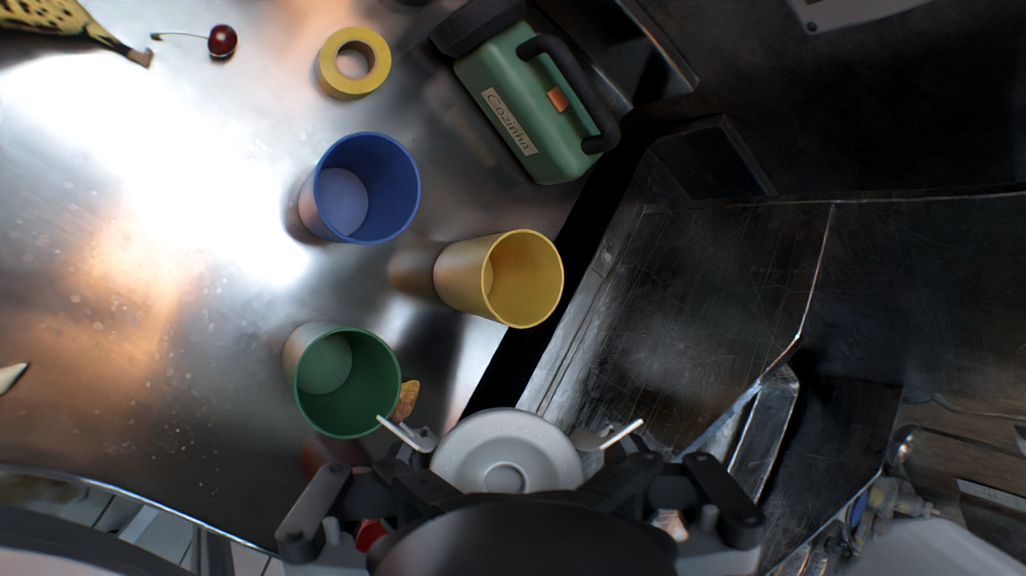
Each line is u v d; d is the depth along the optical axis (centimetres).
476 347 47.1
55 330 26.9
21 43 25.5
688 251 48.3
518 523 9.0
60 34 26.3
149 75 29.2
